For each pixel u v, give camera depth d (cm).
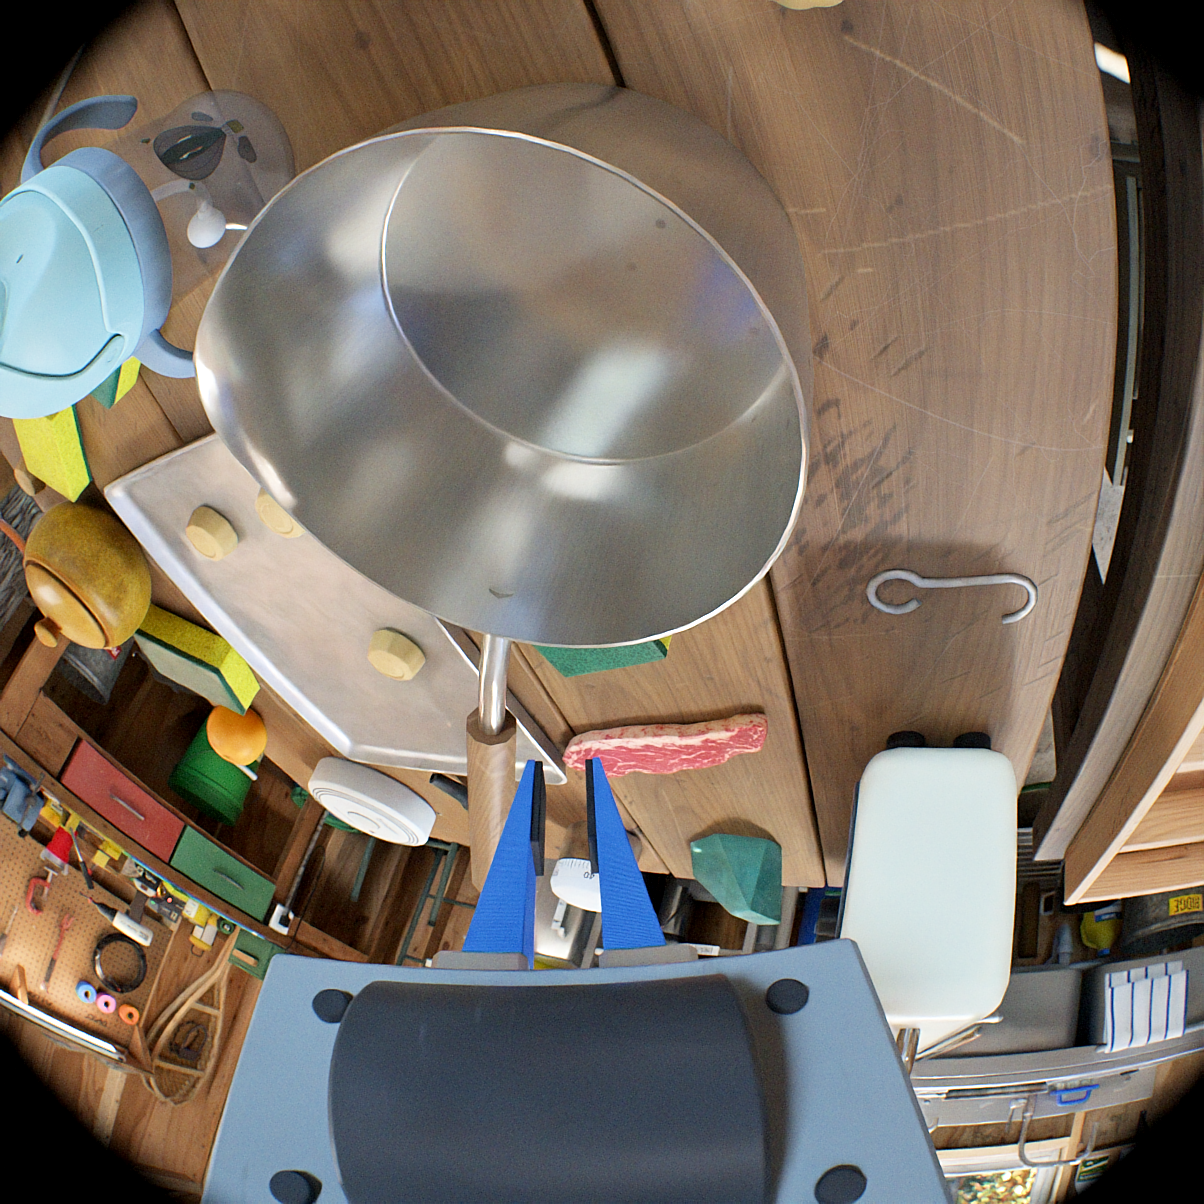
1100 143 12.1
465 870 274.1
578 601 21.1
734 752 37.9
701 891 188.7
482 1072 5.9
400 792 57.7
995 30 10.9
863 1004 8.2
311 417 19.4
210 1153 181.5
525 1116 5.4
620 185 17.2
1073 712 49.1
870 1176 5.4
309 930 206.3
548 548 22.7
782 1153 6.0
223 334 15.0
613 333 21.0
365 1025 6.3
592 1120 5.4
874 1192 5.2
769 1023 8.1
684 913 210.8
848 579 27.3
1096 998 114.2
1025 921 170.0
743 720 35.9
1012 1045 114.5
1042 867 168.7
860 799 32.2
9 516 122.1
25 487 37.3
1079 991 117.6
